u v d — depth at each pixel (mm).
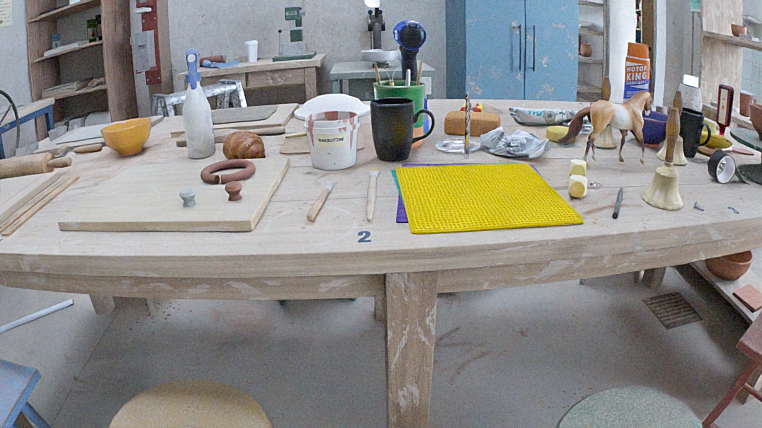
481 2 2523
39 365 1234
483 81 2718
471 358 1399
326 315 1652
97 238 575
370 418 1178
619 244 557
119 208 633
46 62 2836
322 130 776
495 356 1397
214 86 2155
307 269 546
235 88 2146
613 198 659
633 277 1751
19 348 1295
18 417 857
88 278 635
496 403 1200
